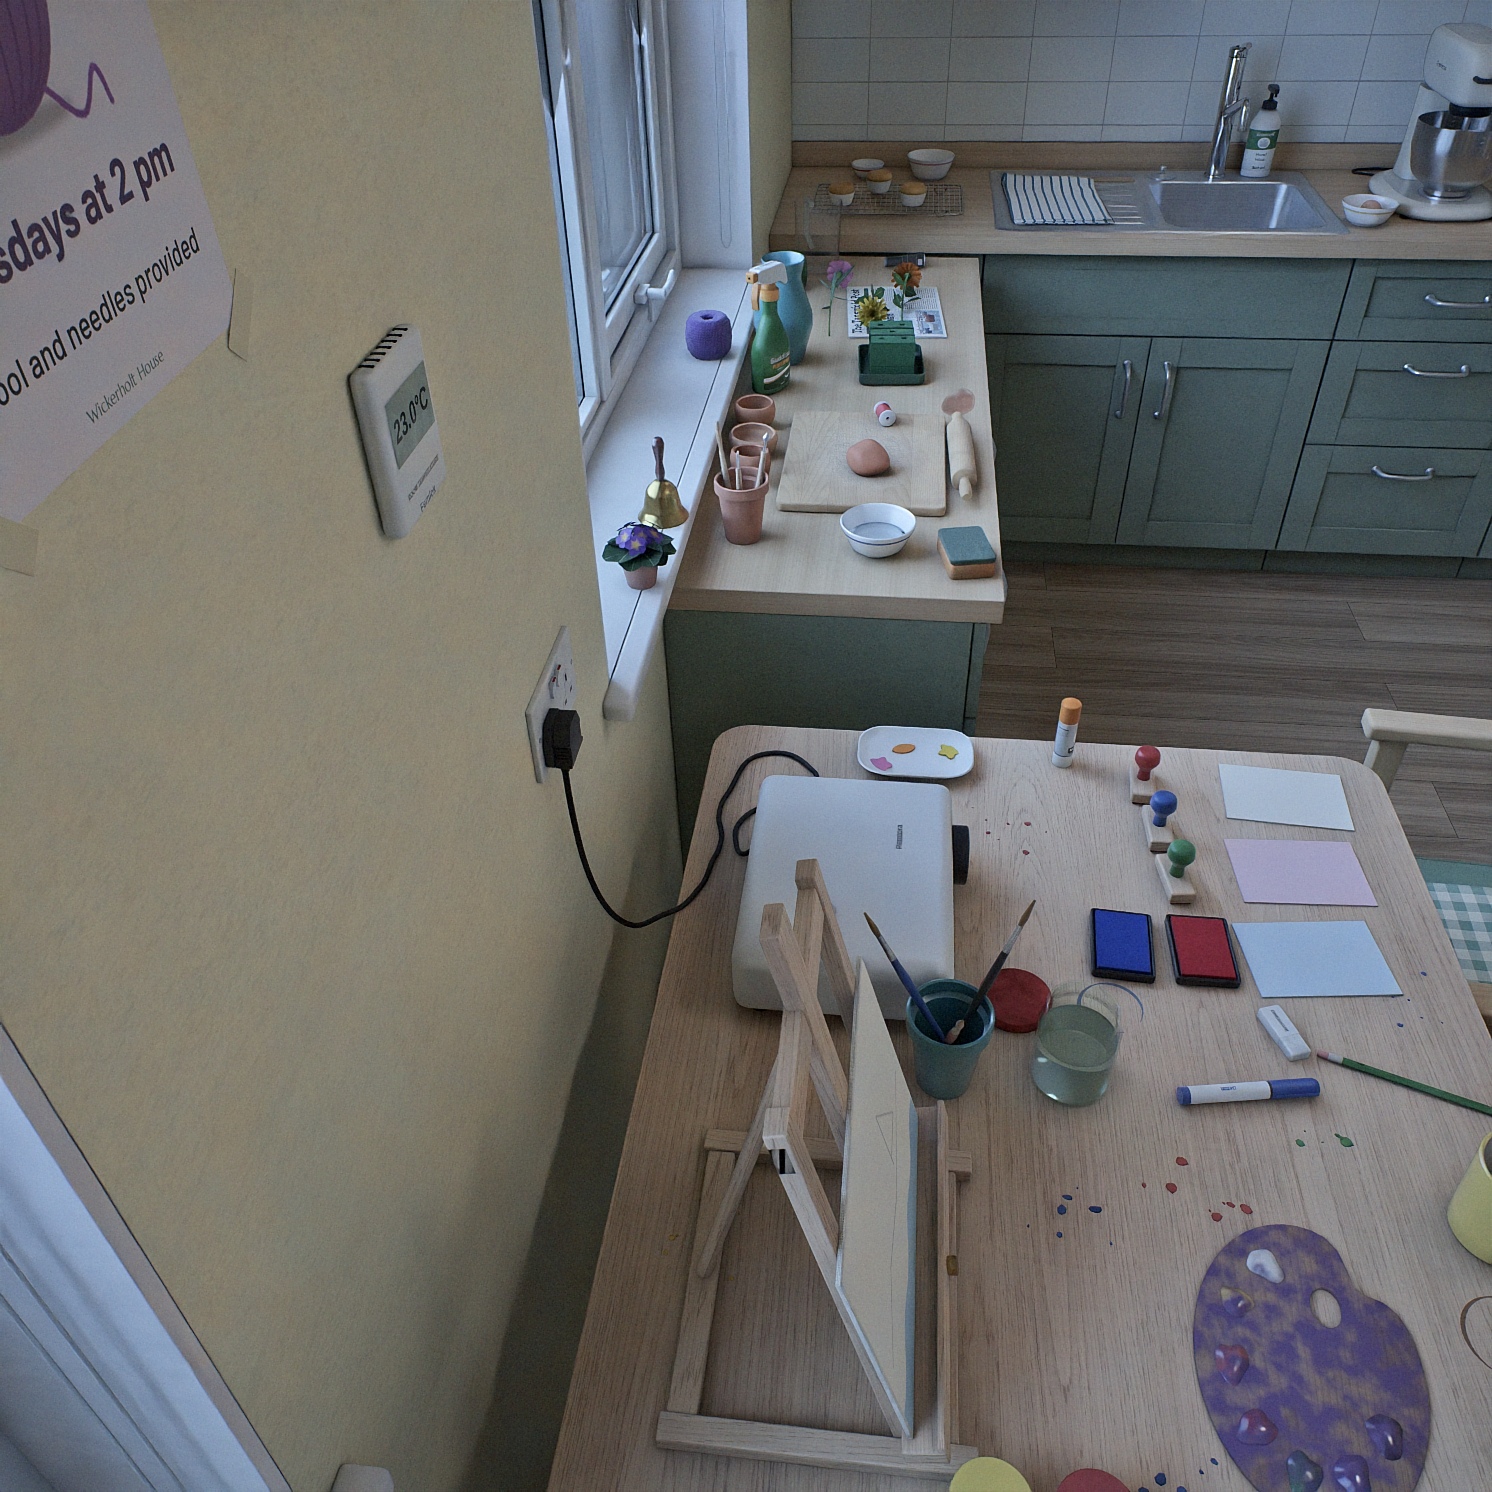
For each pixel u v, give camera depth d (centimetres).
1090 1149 118.4
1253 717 288.6
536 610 116.0
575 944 138.6
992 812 155.7
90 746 51.7
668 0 233.7
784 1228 112.9
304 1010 72.8
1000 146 324.0
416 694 87.5
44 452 47.9
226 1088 64.3
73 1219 54.1
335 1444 80.6
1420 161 280.2
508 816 110.8
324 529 71.9
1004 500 328.1
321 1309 77.4
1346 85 307.5
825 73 319.5
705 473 191.3
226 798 62.8
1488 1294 106.6
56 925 50.2
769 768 163.4
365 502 77.3
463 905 100.0
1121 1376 102.0
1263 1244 110.2
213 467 59.9
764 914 80.2
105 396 51.4
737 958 126.4
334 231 71.1
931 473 198.0
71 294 48.9
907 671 180.7
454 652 94.7
